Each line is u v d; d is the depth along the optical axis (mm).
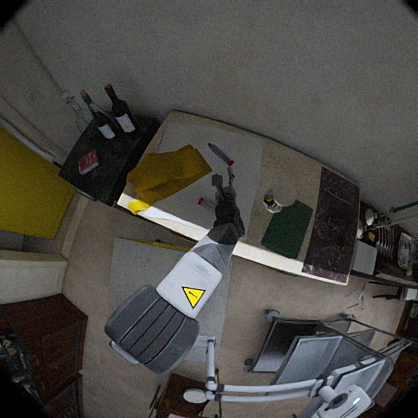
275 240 532
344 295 1250
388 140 338
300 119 497
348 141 463
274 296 1277
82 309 1136
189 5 224
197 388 753
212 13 243
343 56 220
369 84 239
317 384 159
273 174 606
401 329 864
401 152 329
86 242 1347
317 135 524
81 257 1300
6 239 934
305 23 193
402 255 599
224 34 302
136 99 688
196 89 544
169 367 90
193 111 676
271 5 181
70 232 1361
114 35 323
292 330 999
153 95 635
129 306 113
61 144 907
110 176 653
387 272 579
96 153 661
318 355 702
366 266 565
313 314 1210
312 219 562
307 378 633
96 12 204
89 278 1247
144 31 317
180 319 130
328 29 177
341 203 582
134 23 282
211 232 309
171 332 112
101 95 700
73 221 1397
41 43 241
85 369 853
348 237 542
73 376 678
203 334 599
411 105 180
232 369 1045
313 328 993
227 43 329
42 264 894
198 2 213
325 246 533
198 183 587
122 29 301
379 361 244
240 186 589
